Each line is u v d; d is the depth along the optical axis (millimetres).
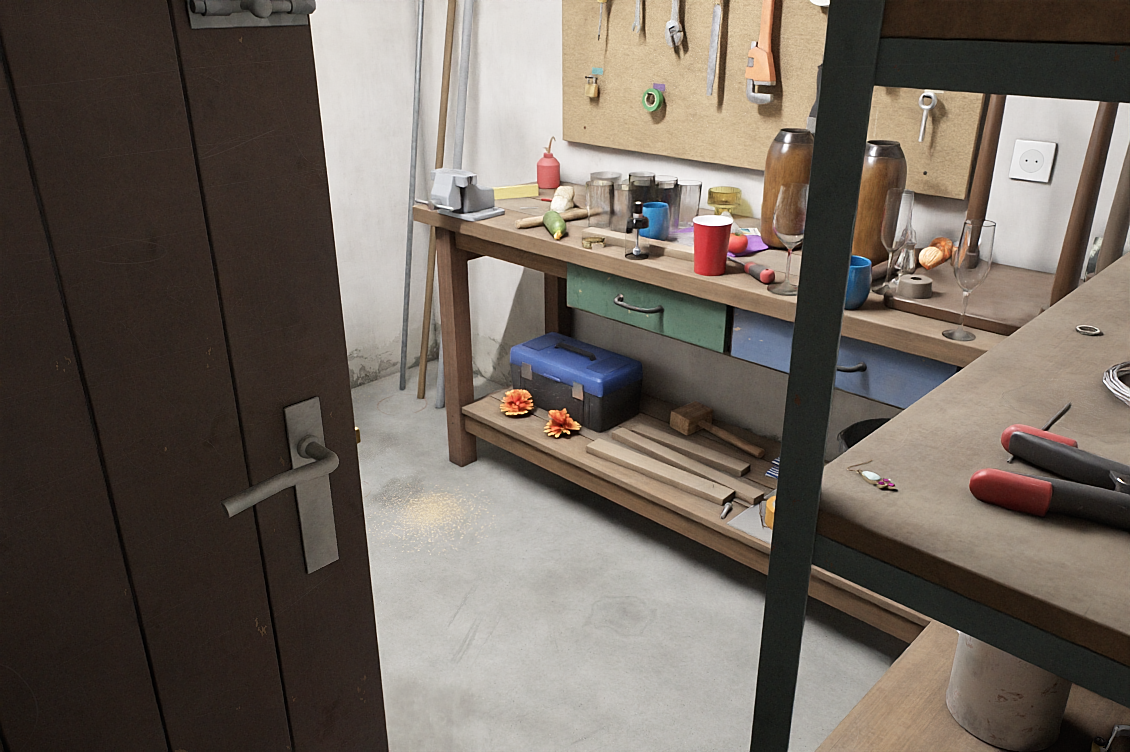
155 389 802
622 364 2755
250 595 938
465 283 2766
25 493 747
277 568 953
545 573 2450
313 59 824
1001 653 805
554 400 2823
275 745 1020
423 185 3545
